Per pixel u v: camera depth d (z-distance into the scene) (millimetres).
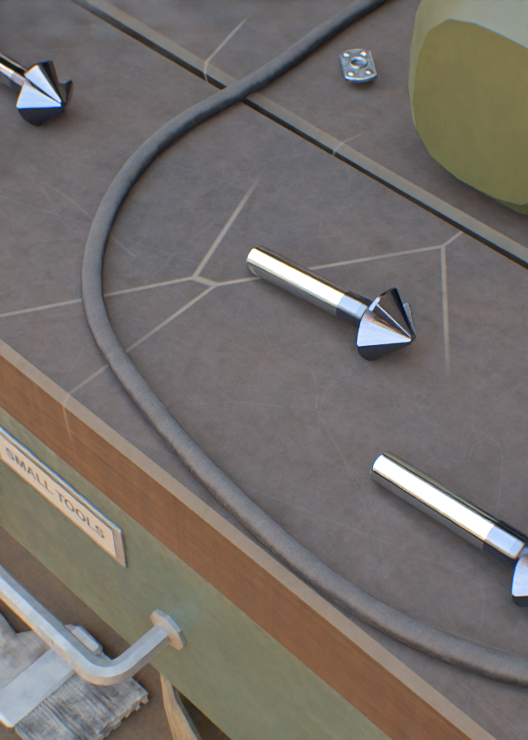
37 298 408
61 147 461
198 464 353
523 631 326
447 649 315
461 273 417
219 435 369
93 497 480
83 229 431
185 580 458
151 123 471
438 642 315
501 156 410
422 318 402
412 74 425
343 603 325
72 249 424
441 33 399
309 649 350
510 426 372
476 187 427
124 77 491
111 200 430
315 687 425
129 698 1015
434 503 340
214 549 359
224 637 462
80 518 499
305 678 427
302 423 372
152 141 452
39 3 525
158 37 511
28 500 542
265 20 518
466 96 406
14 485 544
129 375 375
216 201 441
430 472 360
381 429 371
